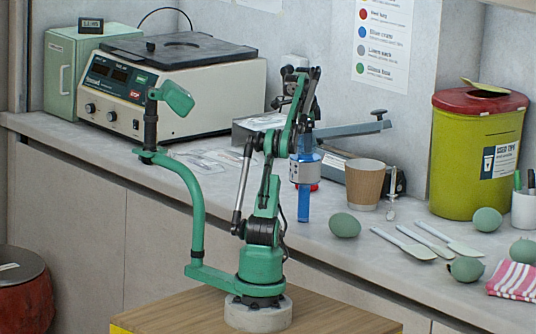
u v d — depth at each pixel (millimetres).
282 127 4353
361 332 3390
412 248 3644
